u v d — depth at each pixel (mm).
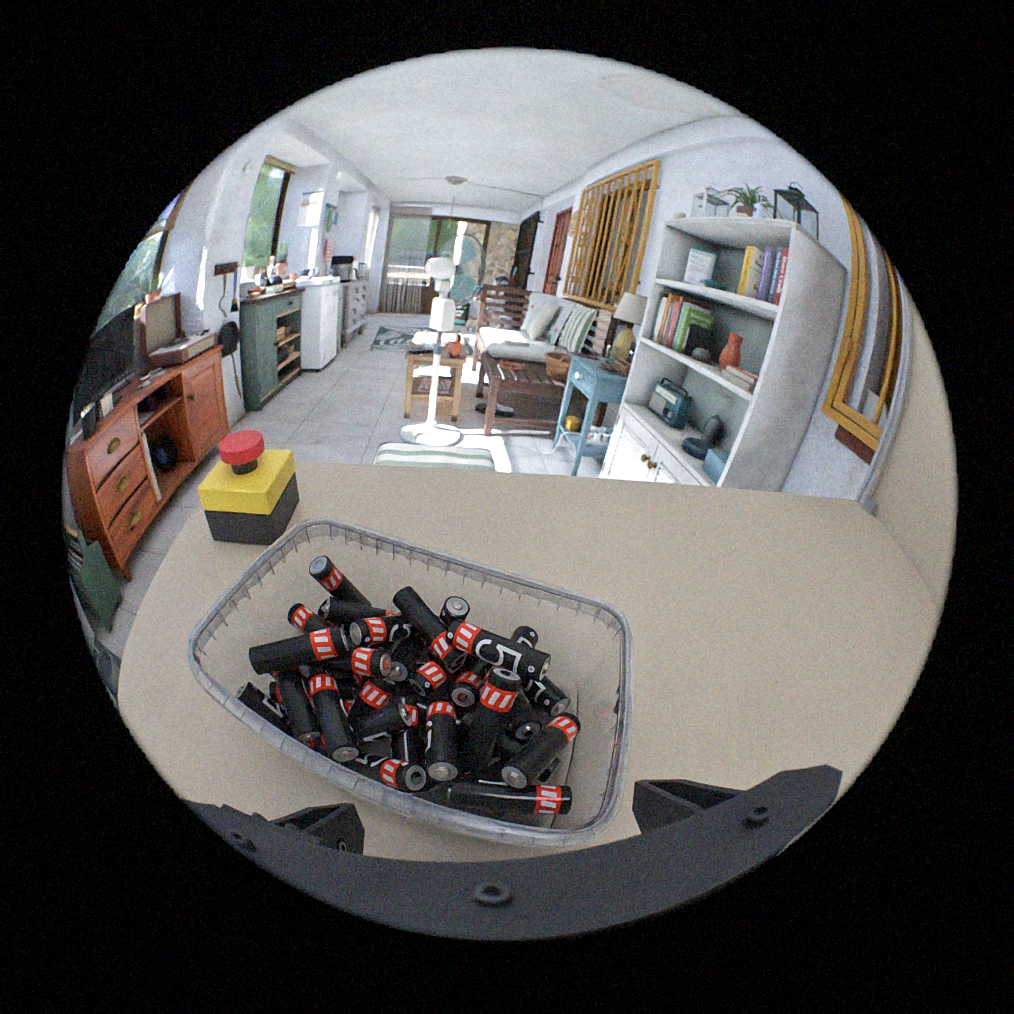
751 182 974
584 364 1853
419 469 407
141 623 165
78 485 583
